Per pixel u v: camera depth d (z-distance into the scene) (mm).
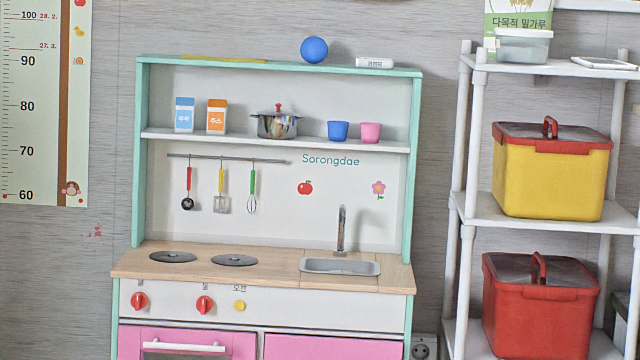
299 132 2638
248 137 2559
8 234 2713
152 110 2637
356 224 2668
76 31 2632
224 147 2646
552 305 2383
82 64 2644
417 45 2626
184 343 2404
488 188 2673
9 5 2626
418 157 2665
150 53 2641
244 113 2634
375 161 2644
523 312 2387
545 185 2346
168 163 2654
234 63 2514
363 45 2628
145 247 2602
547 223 2332
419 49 2627
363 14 2618
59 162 2679
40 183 2688
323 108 2628
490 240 2692
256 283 2385
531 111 2644
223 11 2623
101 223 2704
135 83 2652
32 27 2633
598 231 2331
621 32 2612
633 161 2657
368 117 2629
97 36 2637
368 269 2573
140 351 2413
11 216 2706
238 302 2396
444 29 2619
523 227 2333
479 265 2702
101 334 2745
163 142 2647
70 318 2741
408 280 2440
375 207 2661
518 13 2504
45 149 2675
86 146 2672
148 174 2660
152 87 2629
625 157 2656
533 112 2644
